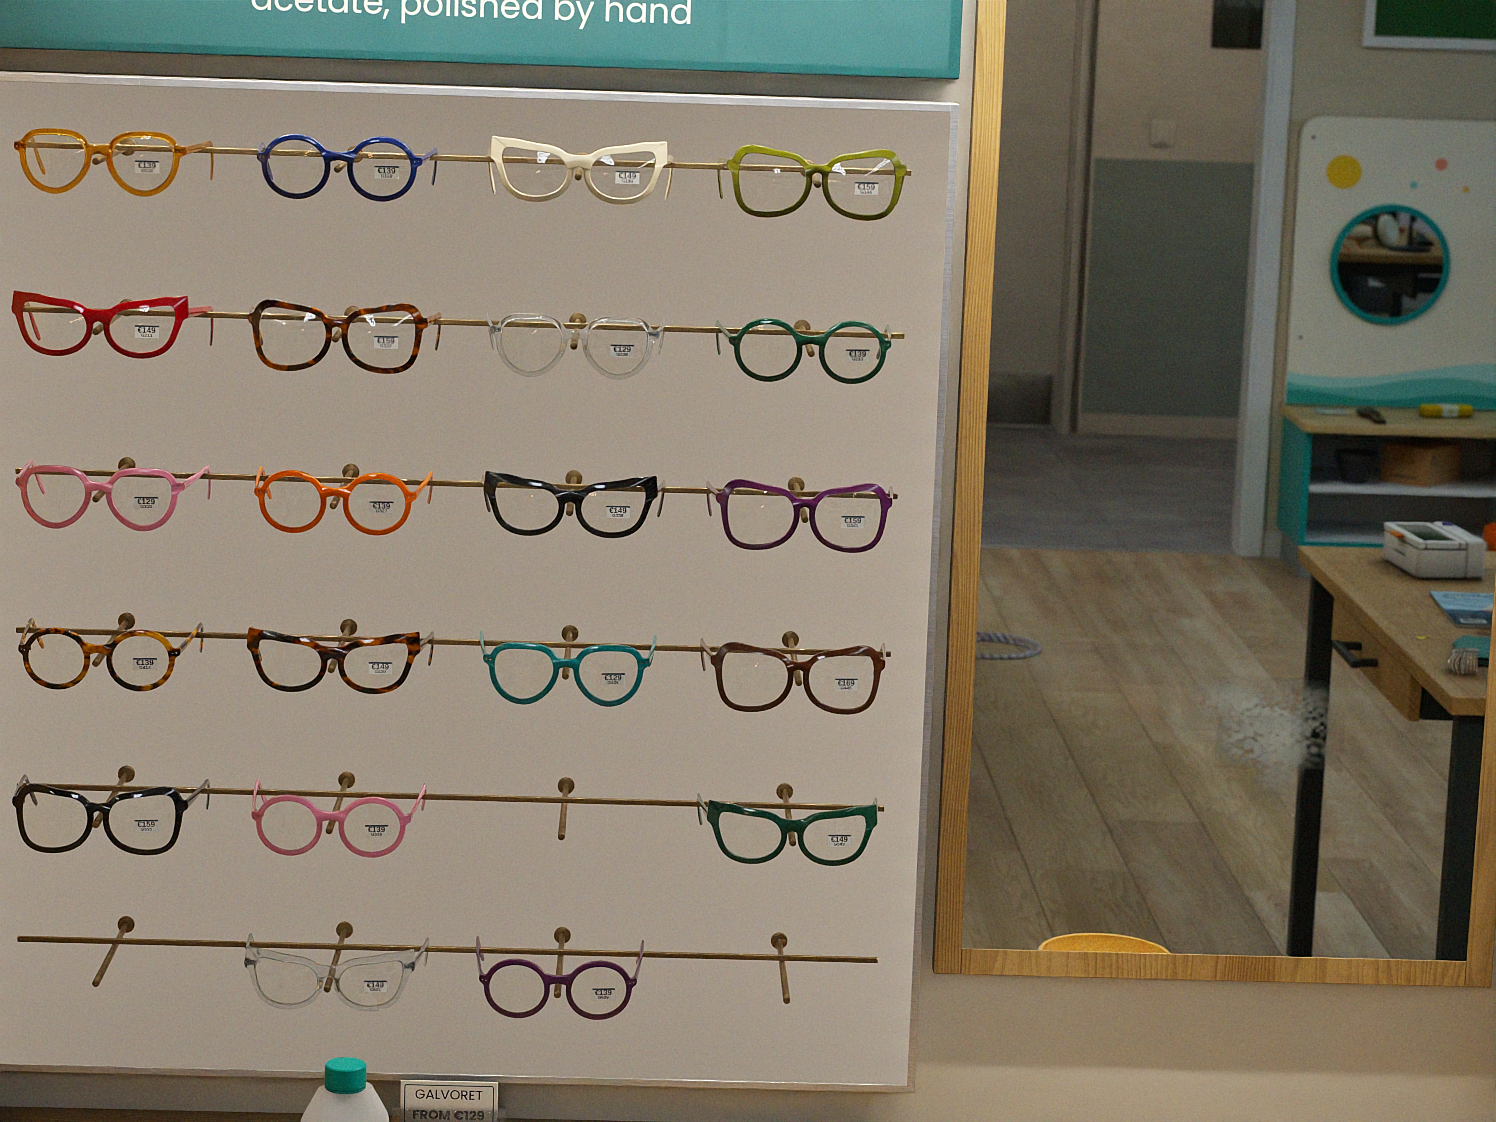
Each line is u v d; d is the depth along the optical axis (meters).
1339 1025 3.120
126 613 2.968
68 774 2.996
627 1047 3.054
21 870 3.011
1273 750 3.052
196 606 2.972
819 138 2.912
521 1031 3.049
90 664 2.979
